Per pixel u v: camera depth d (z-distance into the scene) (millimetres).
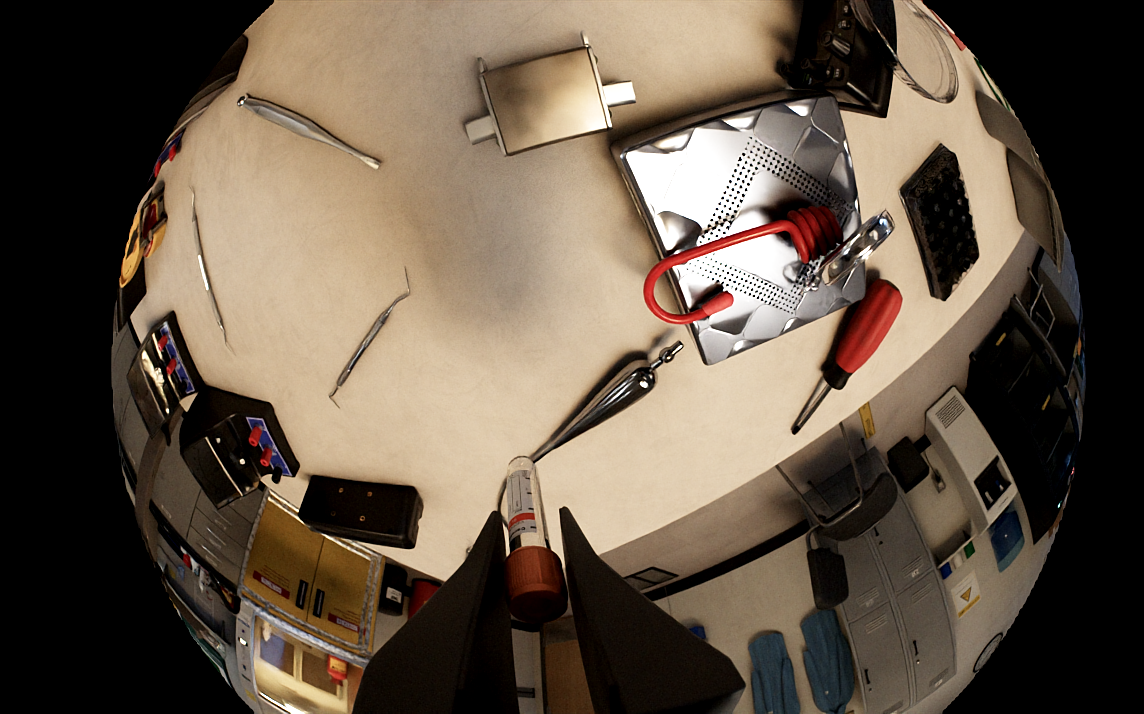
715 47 139
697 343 202
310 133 133
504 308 229
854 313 243
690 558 2408
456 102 150
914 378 1524
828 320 253
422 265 205
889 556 1379
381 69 127
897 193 188
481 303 225
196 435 186
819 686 1331
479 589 72
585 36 122
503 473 327
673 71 149
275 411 263
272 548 1378
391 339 233
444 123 156
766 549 2375
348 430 282
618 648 55
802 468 1847
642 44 139
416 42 122
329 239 183
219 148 110
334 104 132
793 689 1440
